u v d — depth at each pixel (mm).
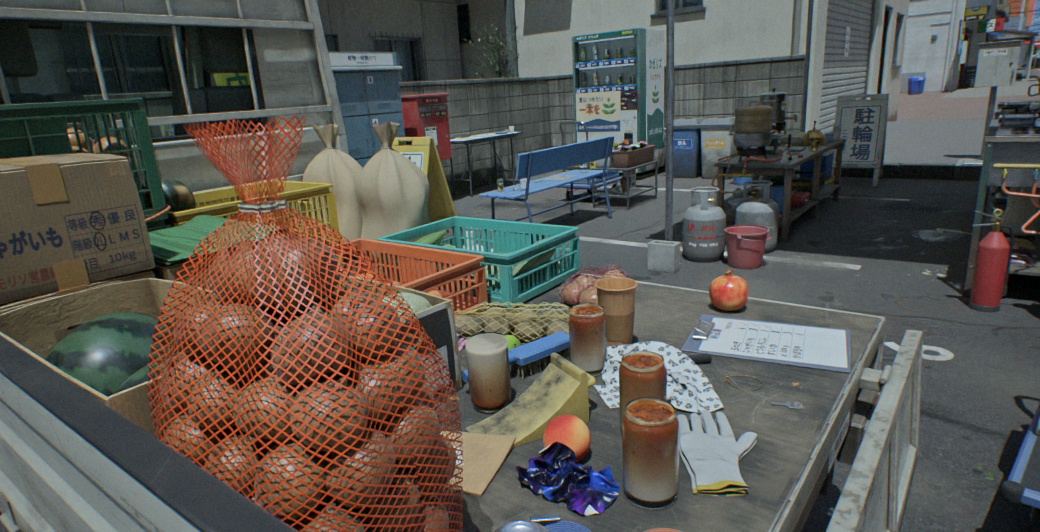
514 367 1270
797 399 1098
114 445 519
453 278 1537
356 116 6331
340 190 2223
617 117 8035
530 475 913
